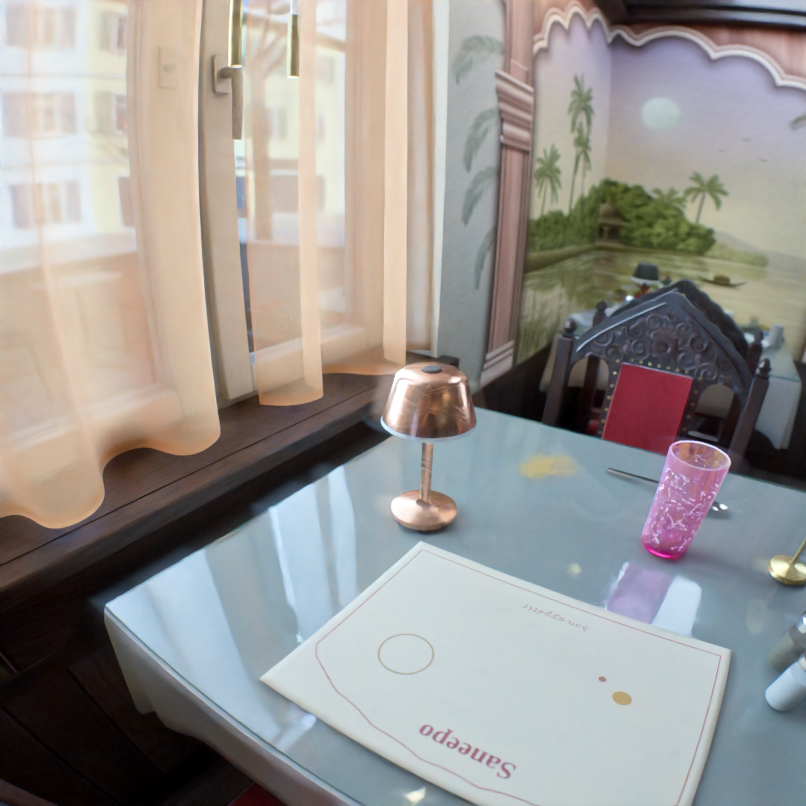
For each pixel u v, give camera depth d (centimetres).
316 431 80.8
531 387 182.9
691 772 29.3
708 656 41.1
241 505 76.7
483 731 35.6
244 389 87.9
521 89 114.0
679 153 175.6
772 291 176.0
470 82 94.3
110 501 59.4
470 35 88.8
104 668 60.0
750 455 204.6
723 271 185.1
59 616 52.8
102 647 59.3
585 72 150.3
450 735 35.3
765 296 178.4
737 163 164.0
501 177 117.9
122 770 65.1
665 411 94.1
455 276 112.6
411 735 35.4
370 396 93.9
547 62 122.7
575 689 39.2
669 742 32.5
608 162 193.8
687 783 28.4
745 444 86.9
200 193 70.3
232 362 83.9
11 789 22.4
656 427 95.9
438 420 54.2
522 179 128.5
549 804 28.5
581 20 136.7
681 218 186.6
